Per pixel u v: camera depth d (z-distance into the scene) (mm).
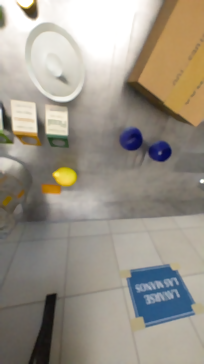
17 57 239
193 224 524
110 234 433
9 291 283
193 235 478
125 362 228
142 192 544
